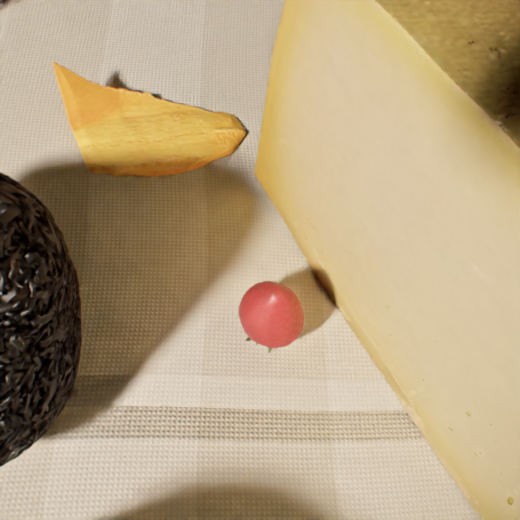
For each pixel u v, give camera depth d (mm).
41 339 147
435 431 193
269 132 212
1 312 131
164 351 202
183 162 239
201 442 190
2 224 132
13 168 229
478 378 161
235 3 294
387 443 199
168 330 206
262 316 188
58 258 149
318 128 182
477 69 129
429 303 167
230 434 192
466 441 179
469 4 142
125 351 200
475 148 129
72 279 162
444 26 136
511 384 150
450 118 132
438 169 142
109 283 212
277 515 182
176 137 243
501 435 163
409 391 198
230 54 278
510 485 168
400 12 136
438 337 170
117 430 187
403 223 163
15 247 134
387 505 189
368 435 199
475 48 133
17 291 134
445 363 172
